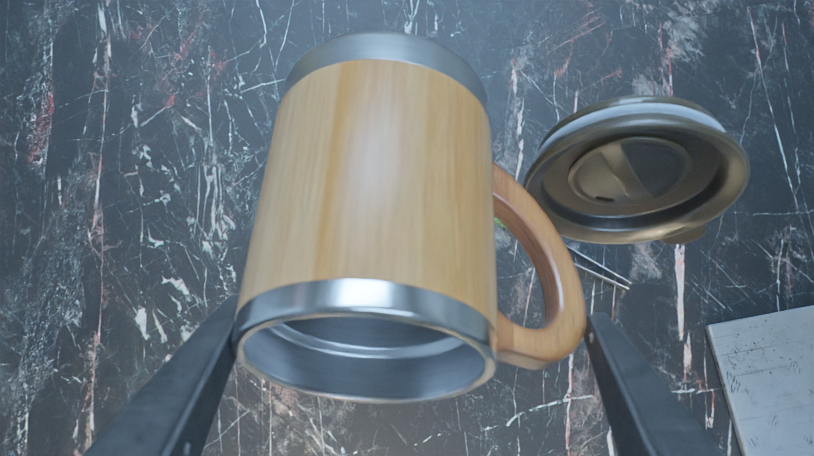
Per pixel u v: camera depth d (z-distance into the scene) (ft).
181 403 0.502
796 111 2.025
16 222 1.937
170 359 0.554
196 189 1.961
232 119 2.008
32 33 2.063
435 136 0.597
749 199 1.966
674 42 2.071
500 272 1.915
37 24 2.070
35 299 1.890
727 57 2.061
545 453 1.811
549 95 2.031
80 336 1.869
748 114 2.022
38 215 1.942
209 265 1.914
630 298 1.901
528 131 2.006
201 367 0.545
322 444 1.812
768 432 1.799
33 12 2.078
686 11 2.093
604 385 0.588
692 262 1.925
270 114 2.013
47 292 1.895
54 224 1.937
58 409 1.827
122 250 1.922
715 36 2.076
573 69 2.050
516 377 1.853
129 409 0.493
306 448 1.810
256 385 1.844
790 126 2.014
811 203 1.964
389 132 0.584
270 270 0.546
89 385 1.841
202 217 1.944
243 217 1.944
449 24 2.079
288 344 0.673
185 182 1.966
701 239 1.939
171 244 1.926
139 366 1.853
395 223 0.539
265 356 0.641
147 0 2.090
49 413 1.825
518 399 1.840
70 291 1.896
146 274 1.907
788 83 2.044
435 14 2.086
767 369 1.834
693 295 1.904
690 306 1.898
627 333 1.880
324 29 2.073
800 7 2.098
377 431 1.820
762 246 1.936
